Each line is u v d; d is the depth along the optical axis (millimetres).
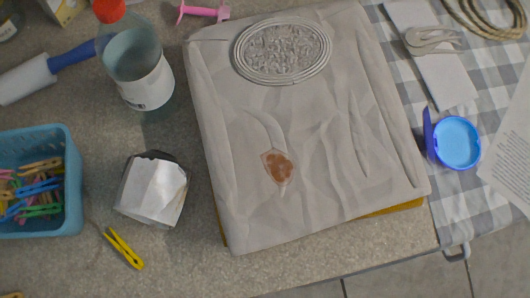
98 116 646
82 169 610
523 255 1444
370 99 579
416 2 699
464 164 615
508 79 667
